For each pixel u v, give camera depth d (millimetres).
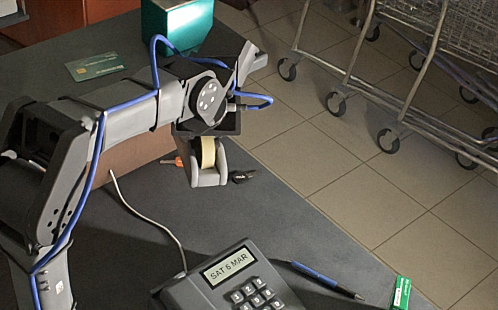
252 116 2837
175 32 1161
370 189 2592
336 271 1190
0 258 1152
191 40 1197
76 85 1109
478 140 2592
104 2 2607
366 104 2955
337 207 2513
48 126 730
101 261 1165
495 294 2291
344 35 3320
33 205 696
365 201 2546
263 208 1281
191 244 1206
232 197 1294
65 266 808
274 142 2735
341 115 2848
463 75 2893
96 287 1127
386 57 3218
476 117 2954
